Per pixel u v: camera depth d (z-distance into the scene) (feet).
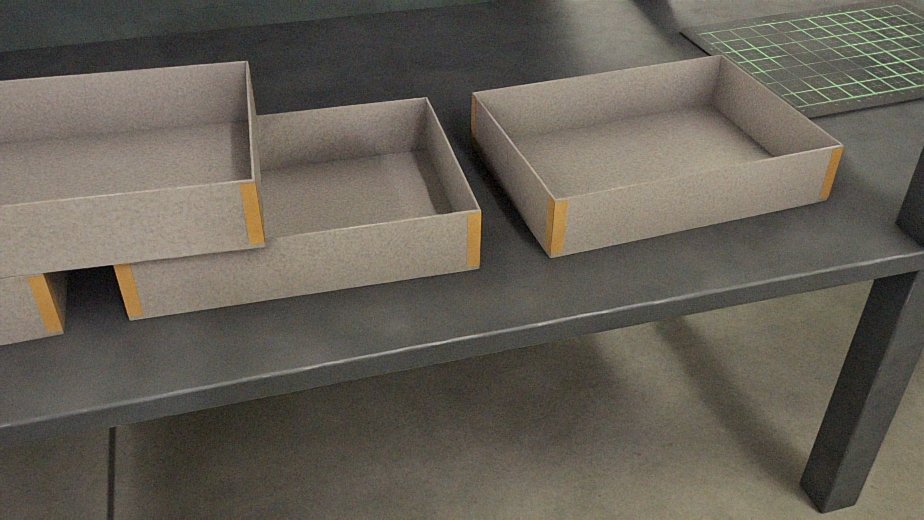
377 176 2.456
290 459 3.019
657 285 2.099
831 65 3.029
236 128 2.315
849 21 3.329
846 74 2.975
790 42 3.176
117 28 3.319
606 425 3.150
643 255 2.191
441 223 2.034
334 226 2.267
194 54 3.081
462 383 3.308
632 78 2.646
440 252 2.083
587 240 2.182
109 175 2.131
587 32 3.253
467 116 2.744
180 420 3.154
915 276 2.271
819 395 3.272
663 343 3.488
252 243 1.906
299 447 3.061
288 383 1.883
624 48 3.145
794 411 3.209
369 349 1.919
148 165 2.168
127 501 2.878
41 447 3.053
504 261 2.168
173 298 1.978
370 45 3.150
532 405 3.223
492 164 2.452
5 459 3.010
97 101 2.234
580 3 3.472
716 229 2.280
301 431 3.118
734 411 3.207
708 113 2.757
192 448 3.054
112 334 1.951
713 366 3.388
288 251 1.978
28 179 2.115
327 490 2.918
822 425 2.764
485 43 3.170
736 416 3.188
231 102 2.310
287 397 3.245
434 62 3.045
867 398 2.536
